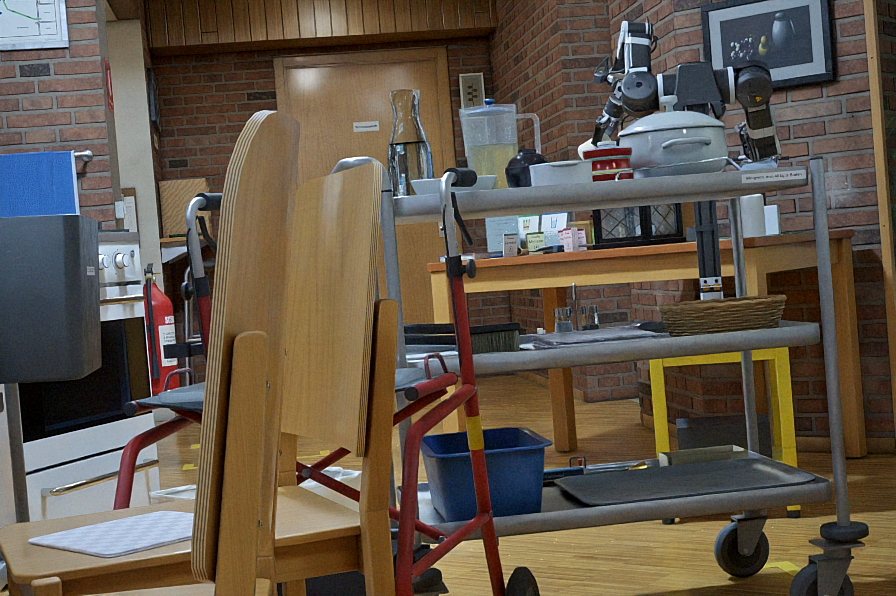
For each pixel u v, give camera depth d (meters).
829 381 2.656
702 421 3.899
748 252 4.028
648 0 5.286
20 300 2.270
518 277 4.544
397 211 2.551
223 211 0.997
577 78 6.824
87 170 5.308
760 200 4.279
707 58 4.913
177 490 3.820
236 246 1.006
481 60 8.730
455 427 4.718
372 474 1.610
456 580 3.319
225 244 0.997
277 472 1.402
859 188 4.647
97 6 5.364
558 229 4.940
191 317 8.409
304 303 1.933
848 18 4.629
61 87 5.290
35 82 5.281
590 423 6.061
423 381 2.205
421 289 8.772
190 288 2.549
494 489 2.613
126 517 1.822
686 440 3.808
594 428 5.883
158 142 8.350
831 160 4.698
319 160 8.675
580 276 4.401
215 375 0.995
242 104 8.541
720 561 3.105
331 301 1.856
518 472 2.615
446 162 8.762
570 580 3.225
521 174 2.769
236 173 1.003
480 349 2.833
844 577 2.670
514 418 6.473
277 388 1.168
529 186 2.773
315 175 8.673
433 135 8.766
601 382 6.865
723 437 3.792
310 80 8.660
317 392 1.877
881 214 4.600
